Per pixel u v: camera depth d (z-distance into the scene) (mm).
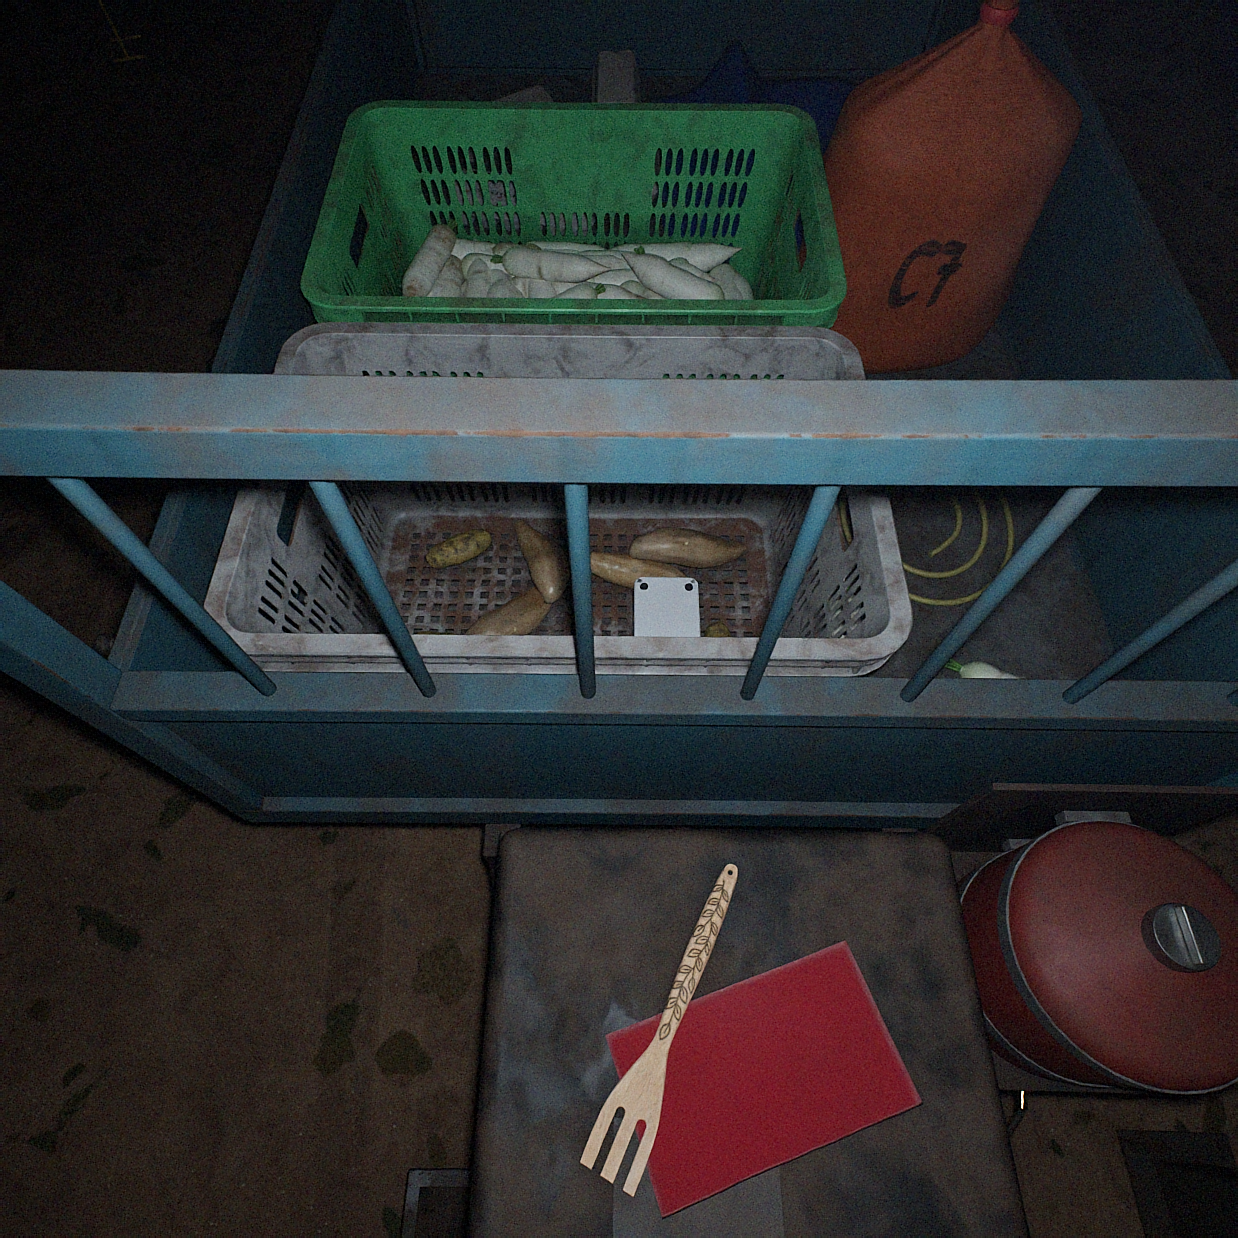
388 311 1003
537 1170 712
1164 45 3239
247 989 1550
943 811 1019
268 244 1071
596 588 1168
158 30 3284
